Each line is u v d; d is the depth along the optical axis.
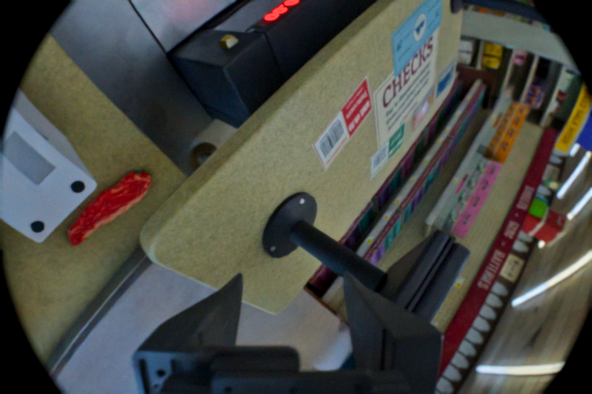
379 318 0.111
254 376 0.077
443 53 0.451
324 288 1.597
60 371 0.363
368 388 0.077
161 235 0.198
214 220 0.231
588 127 2.566
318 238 0.290
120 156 0.343
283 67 0.316
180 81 0.359
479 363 7.928
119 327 1.481
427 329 0.100
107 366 1.522
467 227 1.395
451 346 1.270
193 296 1.863
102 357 1.465
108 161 0.334
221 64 0.264
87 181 0.198
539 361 4.246
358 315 0.137
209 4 0.335
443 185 1.751
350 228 1.535
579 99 2.281
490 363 6.958
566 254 5.906
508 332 7.111
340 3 0.333
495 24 2.708
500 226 1.505
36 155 0.162
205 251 0.240
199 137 0.422
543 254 7.906
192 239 0.222
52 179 0.178
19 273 0.291
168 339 0.094
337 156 0.337
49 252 0.318
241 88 0.288
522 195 1.538
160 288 1.602
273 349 0.090
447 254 0.178
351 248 1.658
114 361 1.551
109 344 1.471
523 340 5.701
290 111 0.240
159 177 0.401
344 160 0.355
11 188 0.156
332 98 0.276
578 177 7.692
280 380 0.076
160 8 0.295
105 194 0.340
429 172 1.571
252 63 0.283
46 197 0.179
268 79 0.309
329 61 0.249
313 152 0.295
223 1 0.346
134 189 0.368
